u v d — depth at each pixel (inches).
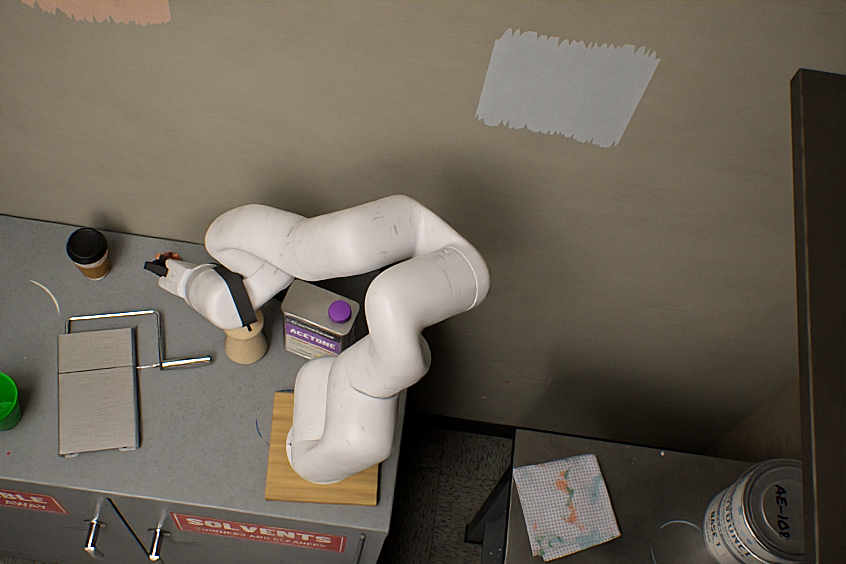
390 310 50.30
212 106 60.95
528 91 56.08
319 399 59.64
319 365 60.66
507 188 65.29
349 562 81.79
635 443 107.09
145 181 69.92
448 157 62.89
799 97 51.08
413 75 56.03
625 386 93.22
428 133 60.83
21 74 60.30
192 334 74.22
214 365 73.46
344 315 67.87
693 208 64.83
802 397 45.53
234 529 75.39
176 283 66.02
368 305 51.24
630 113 56.77
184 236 76.64
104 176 69.96
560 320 82.15
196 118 62.29
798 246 48.44
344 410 55.68
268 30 54.05
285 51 55.46
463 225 70.22
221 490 70.04
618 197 64.70
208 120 62.33
